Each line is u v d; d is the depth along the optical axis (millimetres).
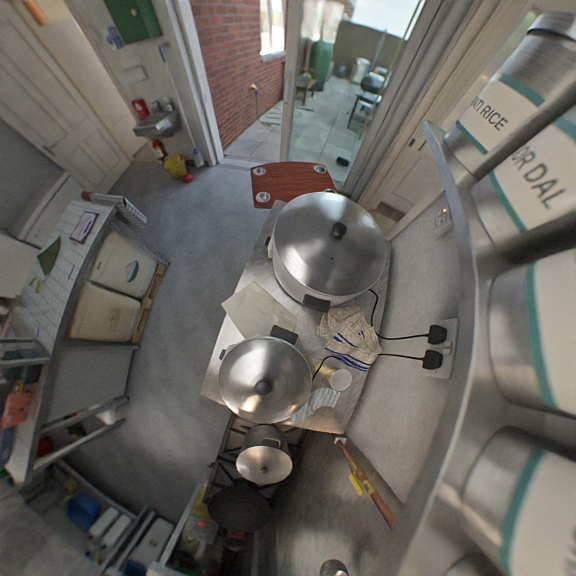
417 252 584
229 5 590
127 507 791
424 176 1294
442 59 347
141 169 1937
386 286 724
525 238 101
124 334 1125
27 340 432
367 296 707
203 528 547
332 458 552
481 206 143
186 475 1027
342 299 502
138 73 667
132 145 1885
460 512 59
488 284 123
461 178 172
